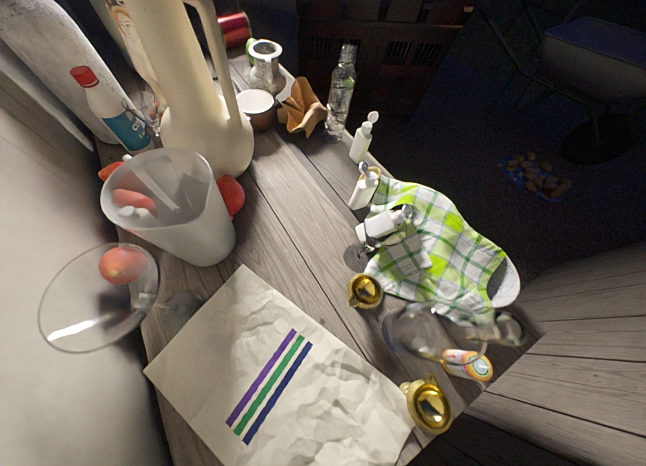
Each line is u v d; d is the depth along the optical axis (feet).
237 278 1.273
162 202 1.174
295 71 7.530
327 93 5.622
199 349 1.101
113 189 0.899
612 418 1.413
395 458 0.933
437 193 1.302
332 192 1.589
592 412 1.513
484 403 2.137
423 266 1.202
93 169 1.713
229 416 0.985
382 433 0.969
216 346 1.109
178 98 1.088
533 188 5.156
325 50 5.028
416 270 1.245
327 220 1.478
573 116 6.756
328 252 1.370
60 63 1.242
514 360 1.119
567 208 5.118
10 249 0.814
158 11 0.827
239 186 1.356
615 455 1.246
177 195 1.215
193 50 0.981
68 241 1.103
